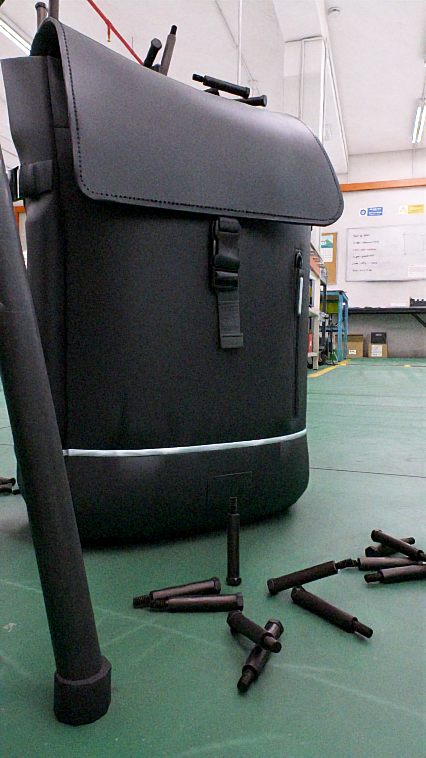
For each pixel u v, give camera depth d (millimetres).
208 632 352
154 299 470
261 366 527
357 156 8739
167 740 258
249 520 553
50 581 269
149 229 466
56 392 470
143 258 465
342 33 5406
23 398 266
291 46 5023
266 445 536
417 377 3241
